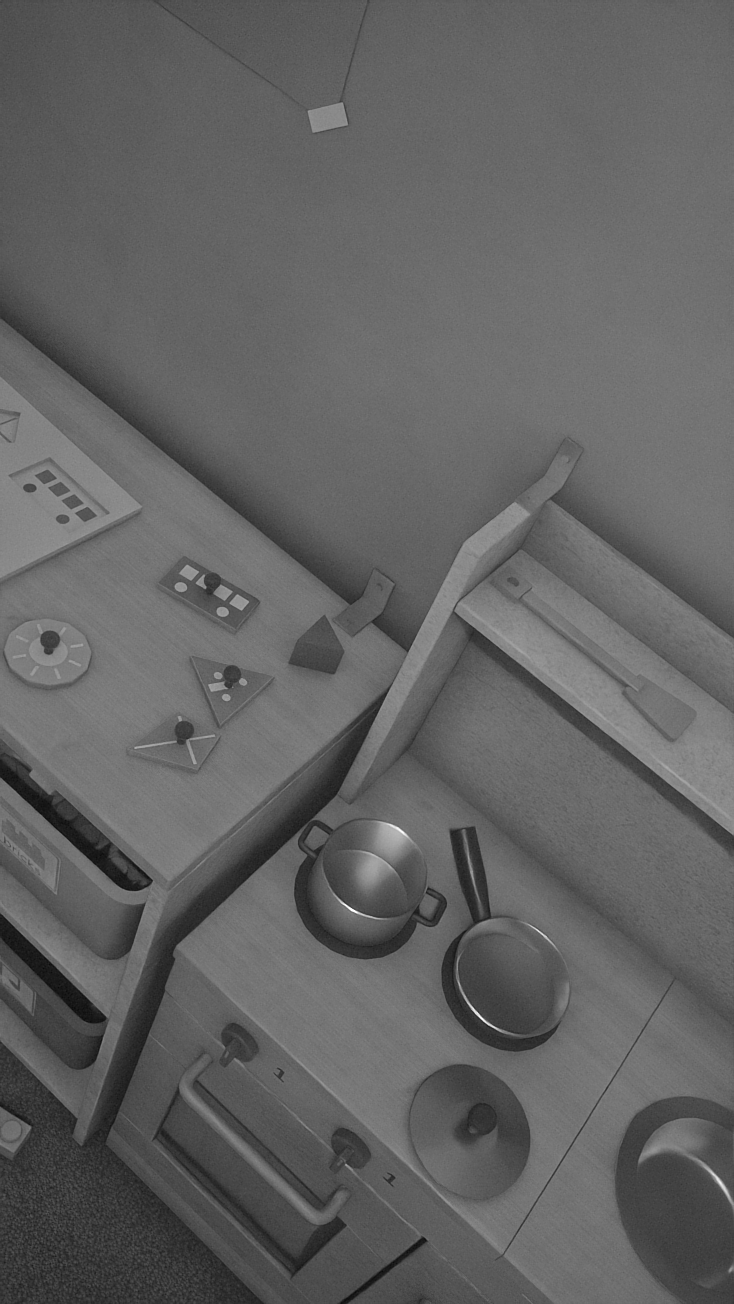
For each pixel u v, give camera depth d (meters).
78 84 0.963
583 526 0.857
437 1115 0.880
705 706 0.848
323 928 0.959
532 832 1.053
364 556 1.041
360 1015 0.922
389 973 0.952
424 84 0.779
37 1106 1.299
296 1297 1.168
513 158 0.768
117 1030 1.046
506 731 1.007
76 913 1.035
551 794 1.013
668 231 0.731
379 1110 0.879
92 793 0.857
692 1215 0.951
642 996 1.013
